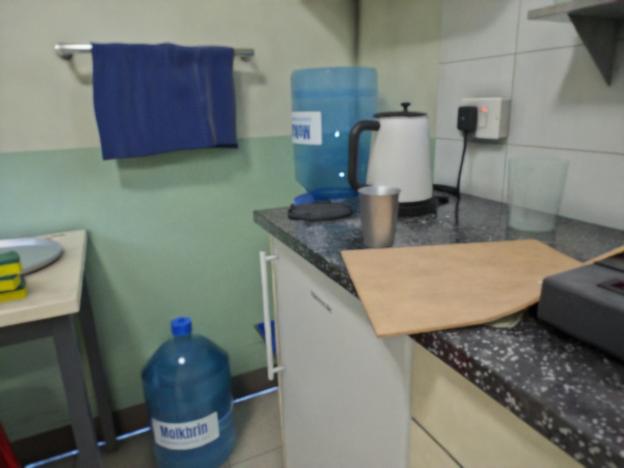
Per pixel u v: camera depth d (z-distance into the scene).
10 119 1.159
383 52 1.408
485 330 0.473
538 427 0.364
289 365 1.059
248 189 1.496
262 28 1.389
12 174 1.189
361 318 0.688
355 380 0.740
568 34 0.850
